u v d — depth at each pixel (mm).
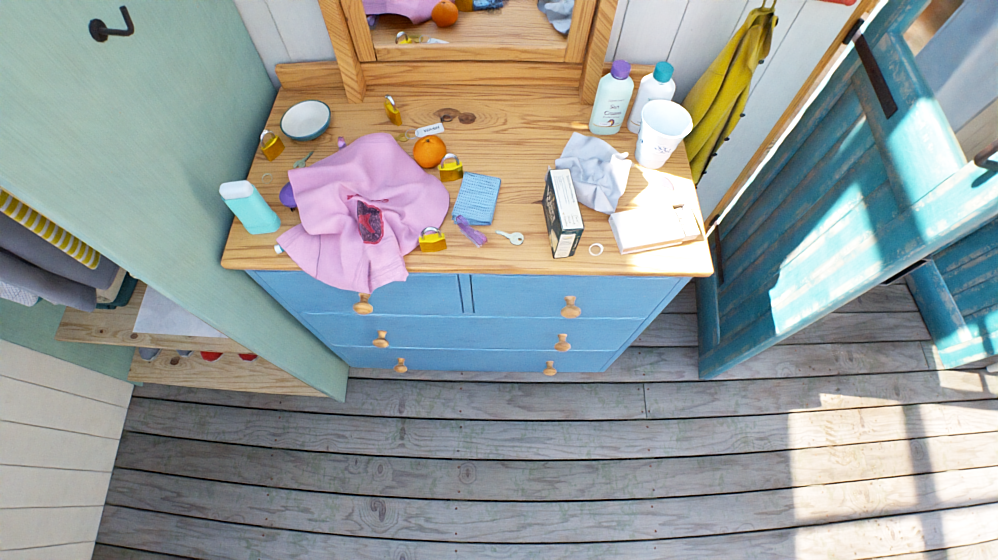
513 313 933
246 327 835
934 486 1286
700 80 813
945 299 1444
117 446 1334
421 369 1403
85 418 1210
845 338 1526
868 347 1511
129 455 1329
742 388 1453
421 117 850
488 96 876
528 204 764
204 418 1395
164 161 588
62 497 1104
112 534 1217
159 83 561
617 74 707
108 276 928
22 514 978
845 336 1531
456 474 1341
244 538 1237
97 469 1241
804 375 1470
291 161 805
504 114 854
